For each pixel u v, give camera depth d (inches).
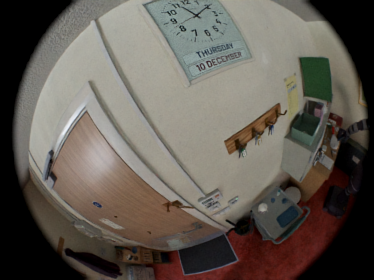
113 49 7.83
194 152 15.91
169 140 14.22
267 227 19.89
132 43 8.30
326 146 19.88
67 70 5.95
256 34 10.55
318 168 18.85
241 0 6.76
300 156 17.44
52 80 4.84
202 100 13.28
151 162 14.78
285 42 11.69
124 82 10.03
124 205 17.09
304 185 27.22
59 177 10.27
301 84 17.46
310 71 12.22
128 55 8.84
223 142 16.59
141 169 14.10
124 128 12.04
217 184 20.44
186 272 25.31
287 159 23.15
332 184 17.80
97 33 5.44
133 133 12.60
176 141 14.52
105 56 7.52
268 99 15.91
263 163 22.75
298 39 11.43
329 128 22.33
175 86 11.83
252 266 17.14
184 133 14.38
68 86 7.05
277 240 22.98
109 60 7.94
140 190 16.34
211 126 14.99
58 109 7.29
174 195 17.79
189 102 12.98
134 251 26.68
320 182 16.98
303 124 19.74
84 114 9.57
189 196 19.83
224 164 18.58
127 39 7.84
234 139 16.17
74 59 5.85
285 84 15.71
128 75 9.85
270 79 14.47
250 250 26.84
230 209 28.48
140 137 13.04
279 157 24.90
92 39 5.81
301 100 19.57
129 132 12.41
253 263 18.62
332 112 22.82
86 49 6.14
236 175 21.04
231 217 32.98
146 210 18.99
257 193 29.85
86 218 16.60
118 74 9.04
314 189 20.26
